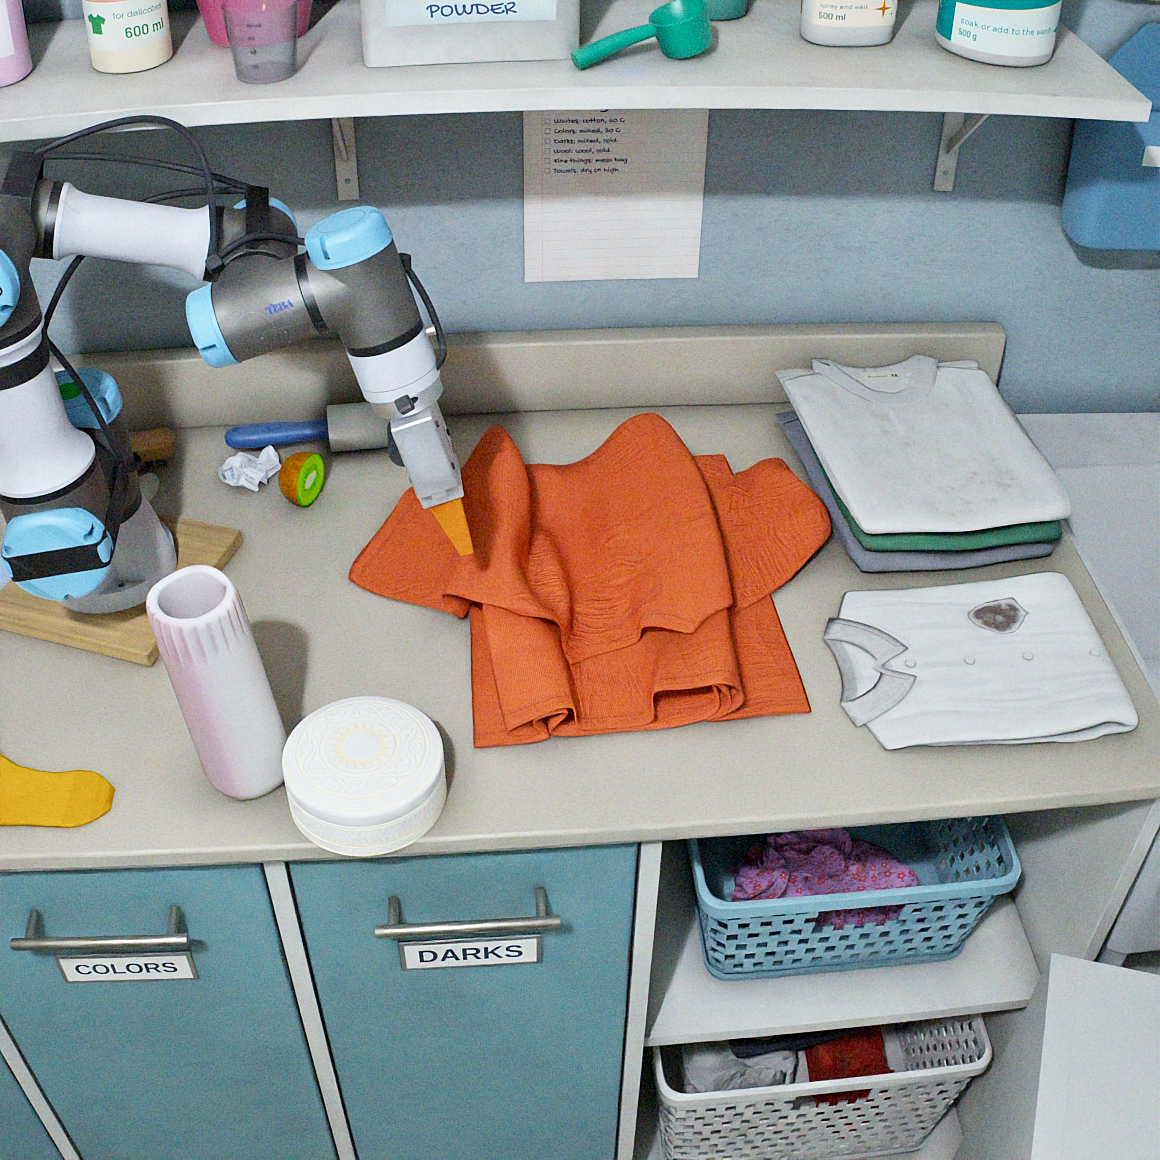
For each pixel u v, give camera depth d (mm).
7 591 1278
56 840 1077
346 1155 1490
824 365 1518
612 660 1240
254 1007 1275
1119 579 1658
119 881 1133
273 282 981
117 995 1245
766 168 1410
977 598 1303
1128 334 1586
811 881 1505
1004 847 1405
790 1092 1513
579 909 1213
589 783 1138
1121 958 1471
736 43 1158
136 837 1082
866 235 1473
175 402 1493
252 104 1045
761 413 1558
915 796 1132
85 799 1103
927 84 1099
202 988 1247
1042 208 1465
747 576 1326
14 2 1052
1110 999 1147
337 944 1217
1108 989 1155
